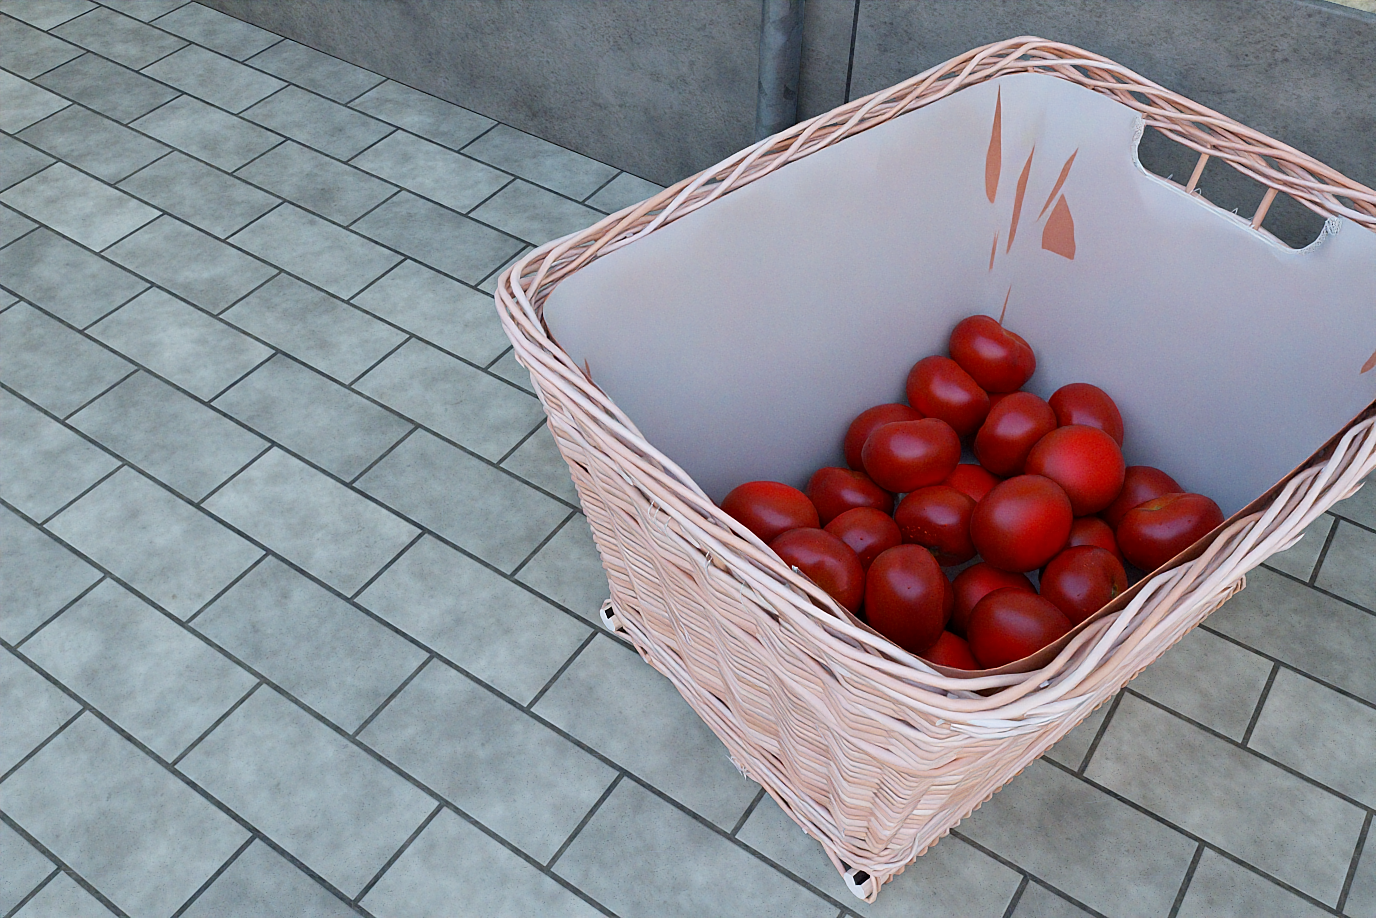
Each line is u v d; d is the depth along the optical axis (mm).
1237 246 995
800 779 900
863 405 1148
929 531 1018
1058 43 1063
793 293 1030
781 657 742
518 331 799
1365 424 778
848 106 1000
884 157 1027
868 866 898
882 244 1070
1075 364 1145
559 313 870
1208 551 695
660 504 718
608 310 908
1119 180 1056
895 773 749
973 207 1121
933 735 669
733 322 998
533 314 818
